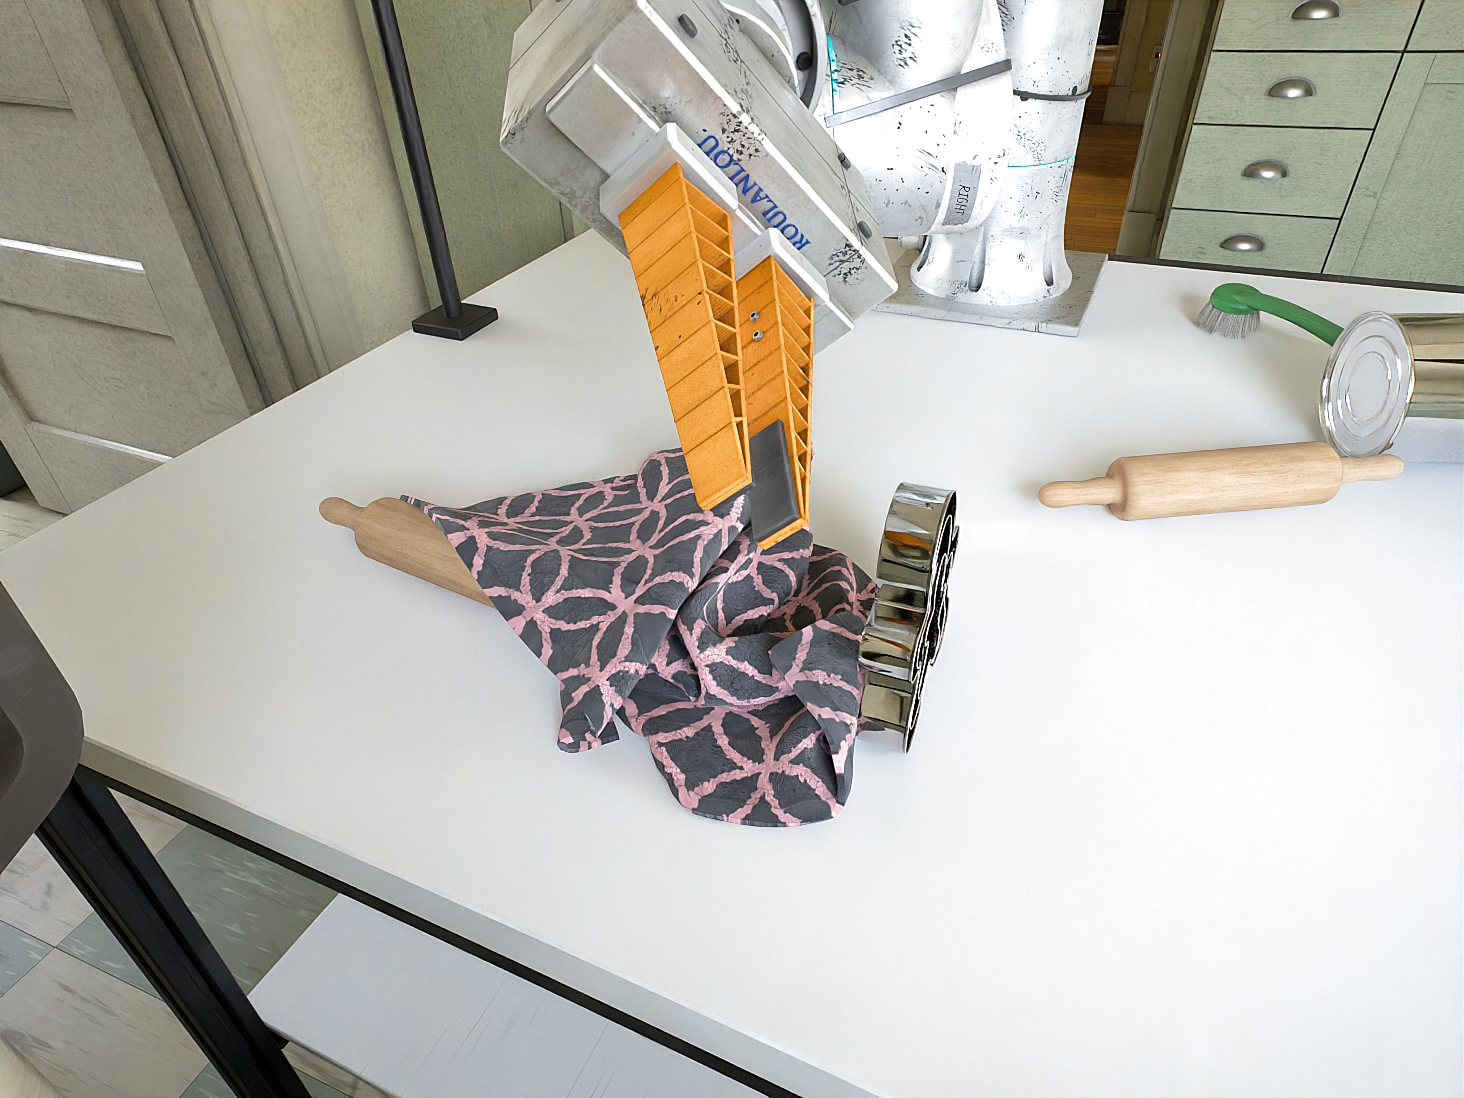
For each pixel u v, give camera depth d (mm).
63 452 1870
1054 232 874
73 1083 1070
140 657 530
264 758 465
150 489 678
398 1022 875
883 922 381
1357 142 2171
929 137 454
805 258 282
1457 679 483
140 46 1249
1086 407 734
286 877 1273
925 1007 353
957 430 711
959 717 471
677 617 483
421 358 852
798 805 419
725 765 444
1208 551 577
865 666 415
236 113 1258
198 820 510
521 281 1009
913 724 451
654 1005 369
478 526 546
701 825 423
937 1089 330
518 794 441
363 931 951
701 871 403
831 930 379
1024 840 411
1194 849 405
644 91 245
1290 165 2244
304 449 720
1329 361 676
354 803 440
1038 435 701
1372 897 385
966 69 453
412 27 1371
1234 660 499
